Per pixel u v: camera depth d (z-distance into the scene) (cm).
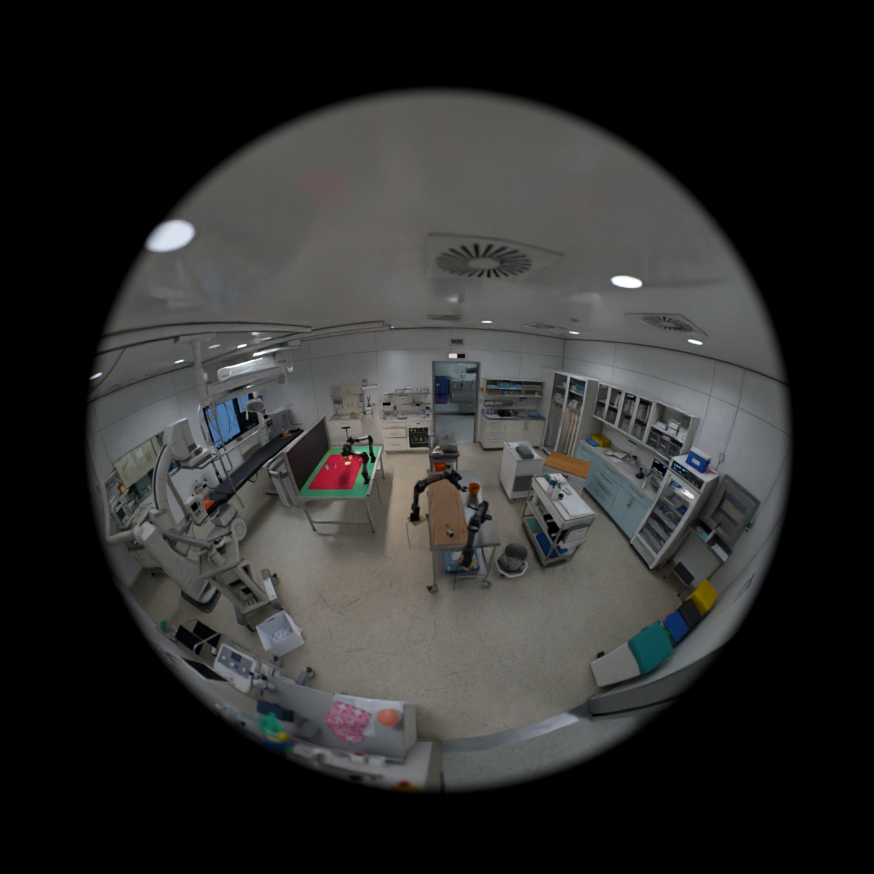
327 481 297.9
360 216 43.6
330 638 147.6
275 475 301.5
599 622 145.8
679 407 192.0
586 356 411.4
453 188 32.9
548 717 66.3
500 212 43.1
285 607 167.1
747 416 75.7
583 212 31.4
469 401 787.4
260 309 117.1
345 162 18.2
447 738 61.8
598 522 293.8
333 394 500.6
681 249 21.7
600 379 376.4
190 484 266.5
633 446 296.5
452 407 833.3
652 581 164.8
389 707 57.2
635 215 21.5
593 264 63.7
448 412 840.4
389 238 62.5
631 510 243.6
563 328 293.7
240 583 131.2
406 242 67.5
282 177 15.6
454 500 239.7
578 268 73.3
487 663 133.0
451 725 74.6
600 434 386.8
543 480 269.2
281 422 471.0
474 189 32.7
